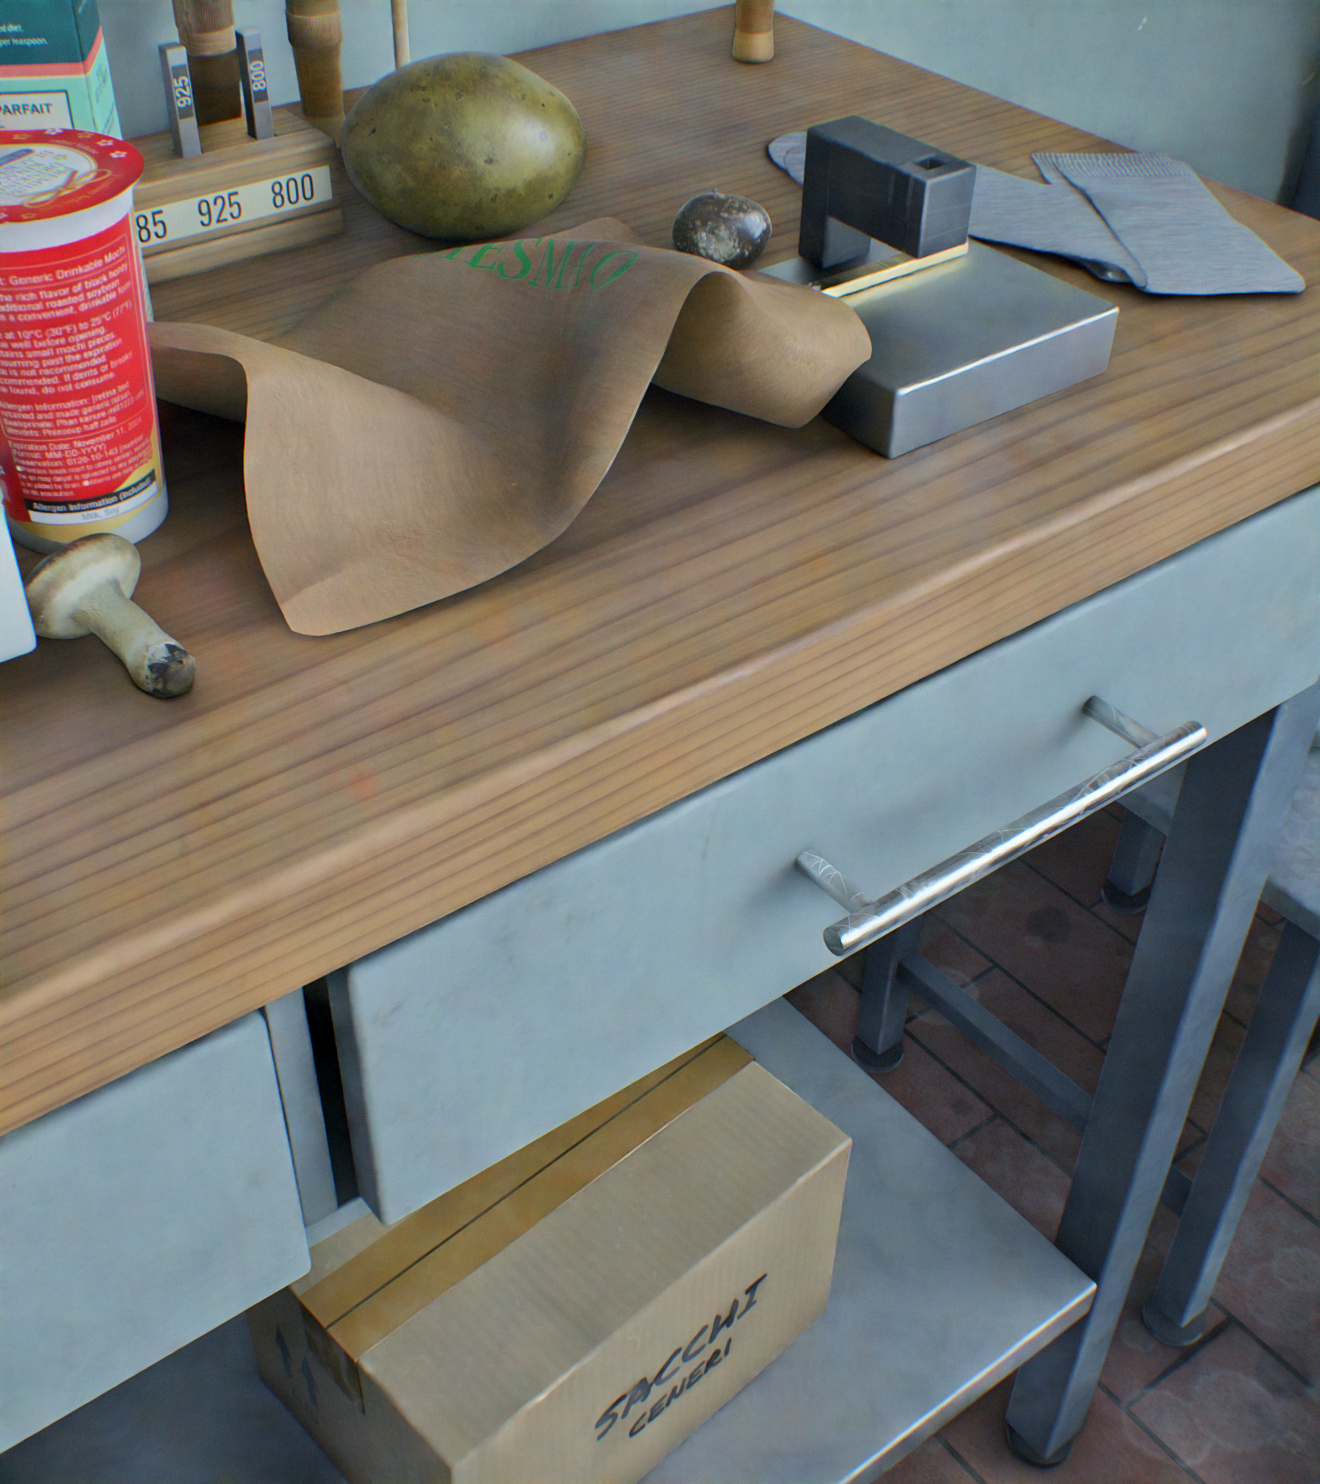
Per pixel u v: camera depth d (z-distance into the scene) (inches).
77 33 20.80
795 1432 39.22
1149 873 65.00
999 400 23.63
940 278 24.86
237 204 26.73
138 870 16.65
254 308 26.11
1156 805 42.97
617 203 29.42
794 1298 39.48
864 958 63.66
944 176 22.87
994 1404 50.06
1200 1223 48.42
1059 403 24.16
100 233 18.59
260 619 19.89
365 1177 20.73
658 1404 36.76
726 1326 37.29
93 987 15.77
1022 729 24.23
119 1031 16.26
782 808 21.53
